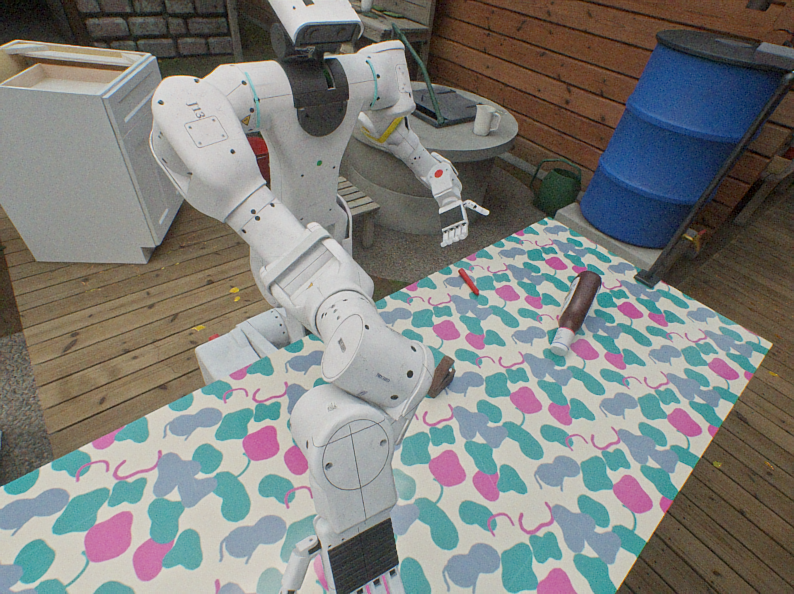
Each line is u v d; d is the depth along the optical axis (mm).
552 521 723
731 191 2572
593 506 750
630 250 2188
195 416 791
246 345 1447
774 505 1643
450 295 1126
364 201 2407
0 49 1914
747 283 2755
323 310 506
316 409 396
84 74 2094
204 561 625
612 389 951
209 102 581
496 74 3533
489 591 637
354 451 367
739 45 1767
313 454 352
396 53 837
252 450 755
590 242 1404
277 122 688
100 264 2202
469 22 3554
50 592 581
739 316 2488
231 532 656
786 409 2005
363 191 2729
